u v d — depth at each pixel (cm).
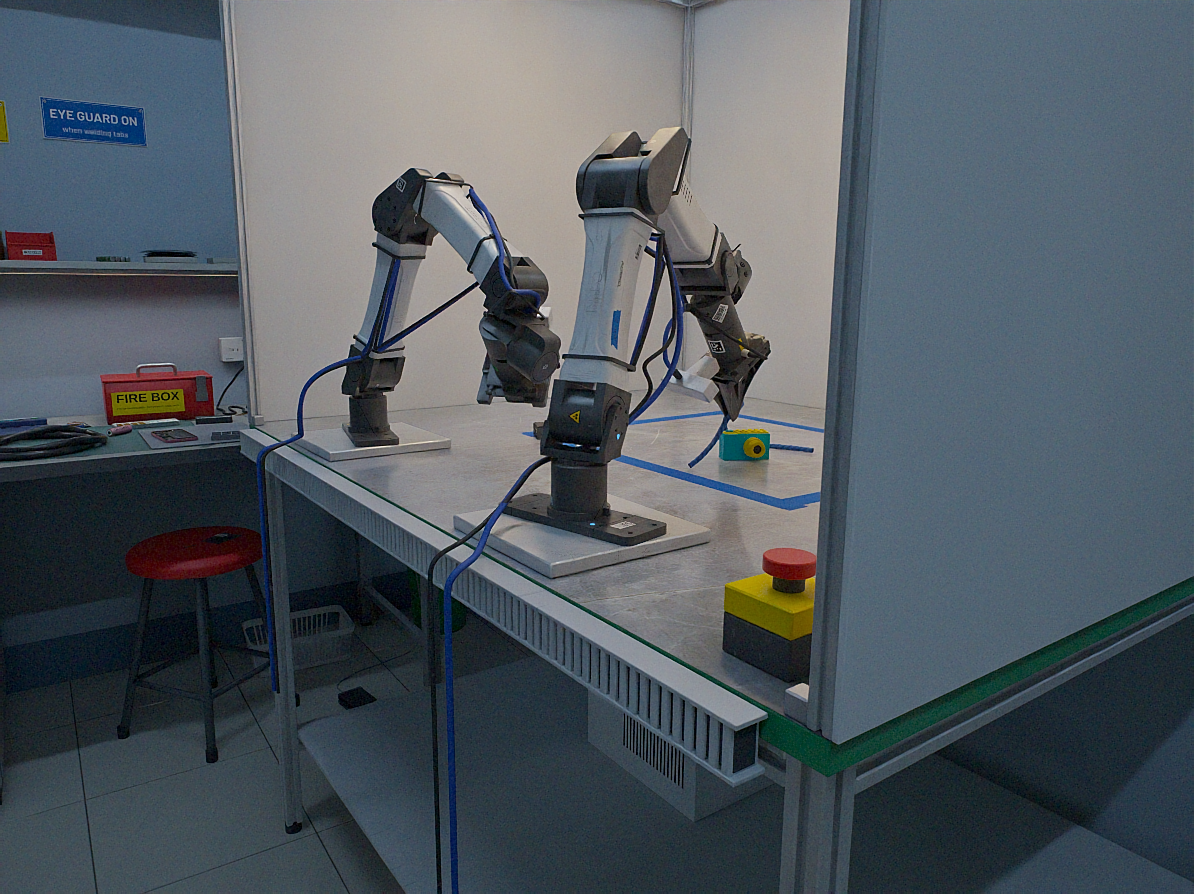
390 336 136.0
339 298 171.3
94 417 233.0
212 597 265.2
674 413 181.7
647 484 117.6
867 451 48.5
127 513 248.0
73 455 182.9
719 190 209.1
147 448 191.1
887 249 46.6
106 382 218.6
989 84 49.8
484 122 183.7
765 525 98.1
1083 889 132.1
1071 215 57.6
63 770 201.8
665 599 74.9
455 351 188.2
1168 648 146.3
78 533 241.7
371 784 158.0
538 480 119.4
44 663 242.2
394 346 137.7
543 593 77.0
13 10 214.8
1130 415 68.0
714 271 112.0
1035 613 63.8
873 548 50.3
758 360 126.3
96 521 243.8
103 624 249.1
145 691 240.6
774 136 193.1
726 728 55.1
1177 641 145.0
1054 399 60.3
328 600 286.6
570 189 199.0
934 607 55.3
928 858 138.9
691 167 216.3
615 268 91.0
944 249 49.7
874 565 50.6
